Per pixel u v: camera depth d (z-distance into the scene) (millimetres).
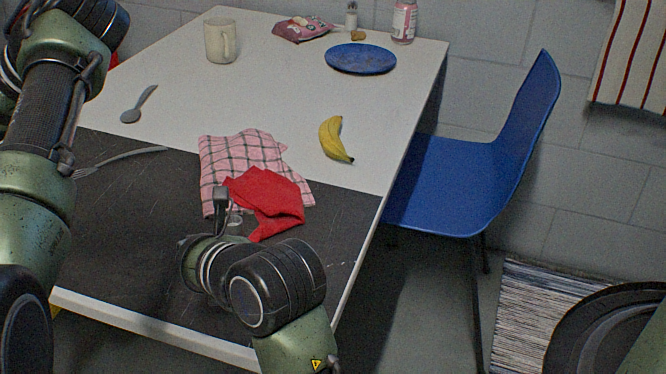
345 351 1597
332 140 1055
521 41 1585
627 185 1710
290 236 874
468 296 1798
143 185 966
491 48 1622
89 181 968
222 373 1518
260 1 1773
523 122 1445
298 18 1574
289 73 1381
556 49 1566
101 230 864
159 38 1970
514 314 1740
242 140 1032
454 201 1453
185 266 602
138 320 725
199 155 1041
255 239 862
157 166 1016
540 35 1560
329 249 853
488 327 1697
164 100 1229
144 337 1603
